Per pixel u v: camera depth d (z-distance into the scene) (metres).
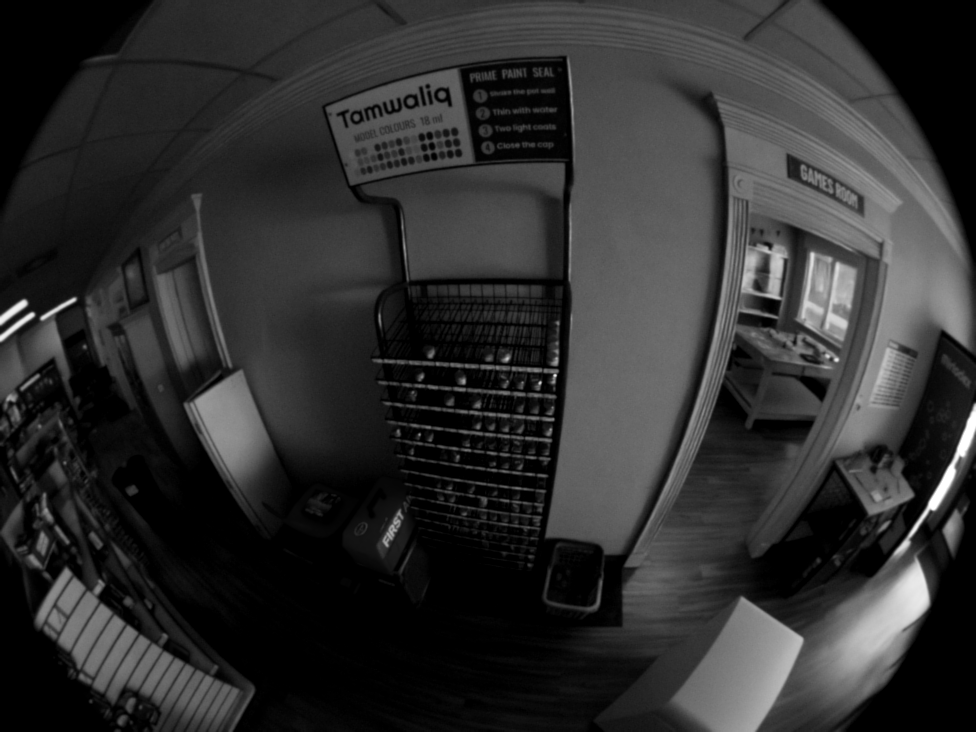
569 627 1.345
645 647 1.126
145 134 0.506
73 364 3.205
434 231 1.065
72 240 0.732
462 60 0.722
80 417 2.972
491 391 0.889
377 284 1.216
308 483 2.098
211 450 1.431
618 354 1.110
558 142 0.563
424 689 1.047
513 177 0.914
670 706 0.404
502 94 0.495
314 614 1.389
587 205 0.900
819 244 2.696
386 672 1.120
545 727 0.820
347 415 1.611
